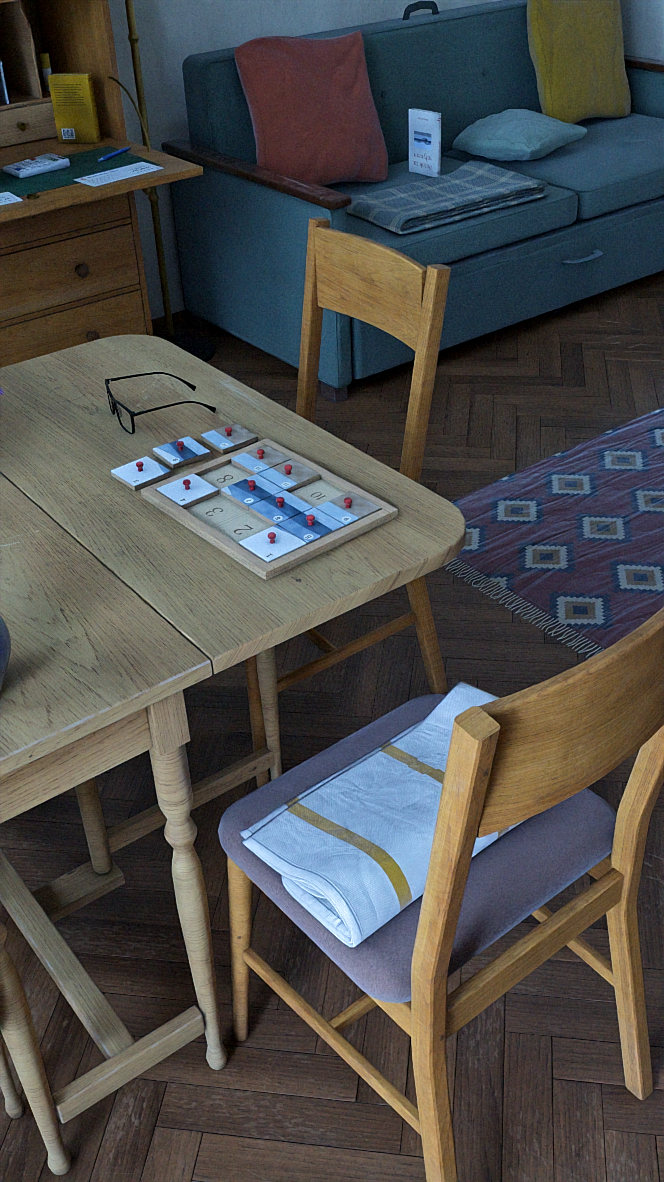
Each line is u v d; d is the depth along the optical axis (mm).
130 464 1611
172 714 1294
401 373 3644
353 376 3463
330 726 2285
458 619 2559
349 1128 1598
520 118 4012
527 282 3716
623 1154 1552
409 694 2356
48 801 2147
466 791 993
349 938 1289
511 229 3568
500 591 2641
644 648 1064
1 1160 1582
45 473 1619
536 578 2667
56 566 1420
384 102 3949
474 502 2960
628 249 3945
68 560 1430
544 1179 1528
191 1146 1586
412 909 1323
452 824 1032
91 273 3315
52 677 1240
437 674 2317
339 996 1773
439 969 1193
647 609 2550
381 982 1260
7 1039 1381
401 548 1422
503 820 1063
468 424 3360
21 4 3092
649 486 2989
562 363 3655
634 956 1493
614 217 3838
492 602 2607
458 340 3641
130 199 3290
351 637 2522
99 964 1841
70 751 1241
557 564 2711
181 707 1298
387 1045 1701
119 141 3192
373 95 3910
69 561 1428
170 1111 1630
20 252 3161
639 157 3944
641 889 1919
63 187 2834
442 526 1460
